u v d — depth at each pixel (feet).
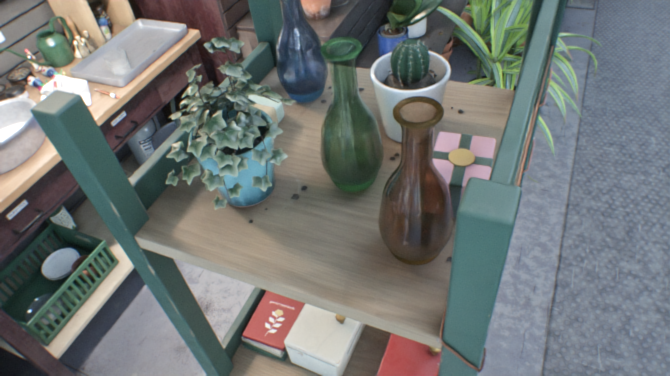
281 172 1.592
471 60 10.494
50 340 5.967
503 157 0.901
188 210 1.516
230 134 1.258
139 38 6.752
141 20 6.967
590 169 7.889
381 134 1.671
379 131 1.684
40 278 6.687
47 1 6.568
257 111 1.321
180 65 6.693
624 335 5.929
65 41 6.370
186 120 1.273
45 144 5.266
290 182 1.554
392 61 1.469
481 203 0.808
